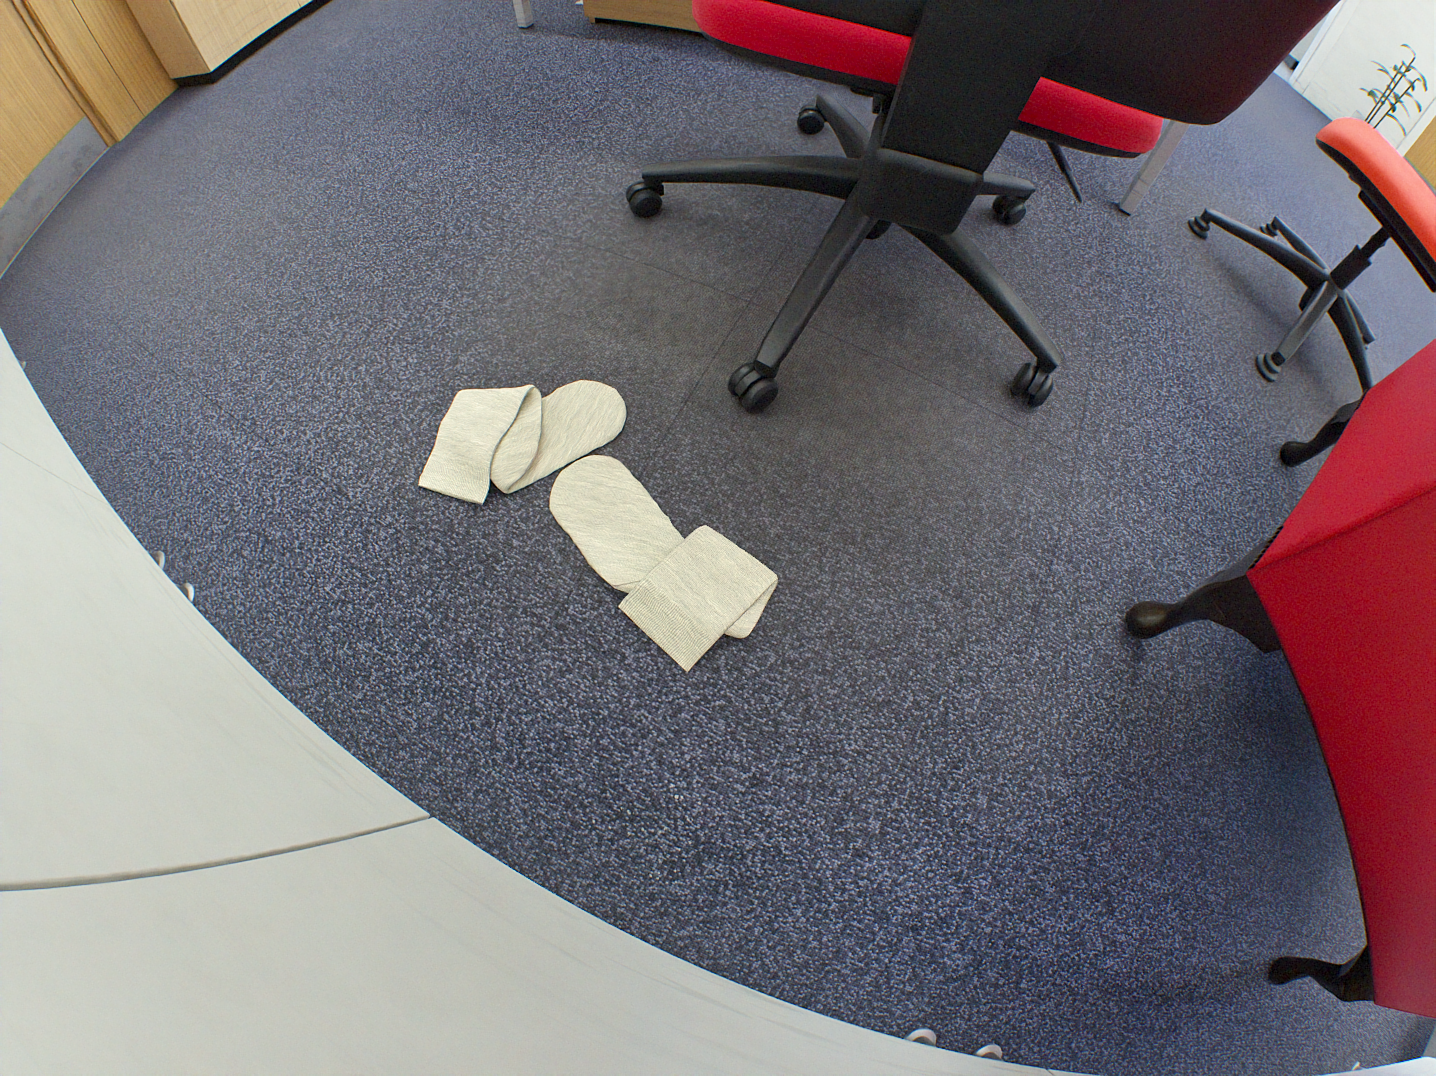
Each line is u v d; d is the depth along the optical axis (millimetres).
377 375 748
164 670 302
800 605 639
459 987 209
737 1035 280
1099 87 275
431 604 638
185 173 1023
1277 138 1221
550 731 592
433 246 835
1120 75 256
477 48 1107
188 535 666
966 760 577
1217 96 236
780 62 389
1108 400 738
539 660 618
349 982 166
